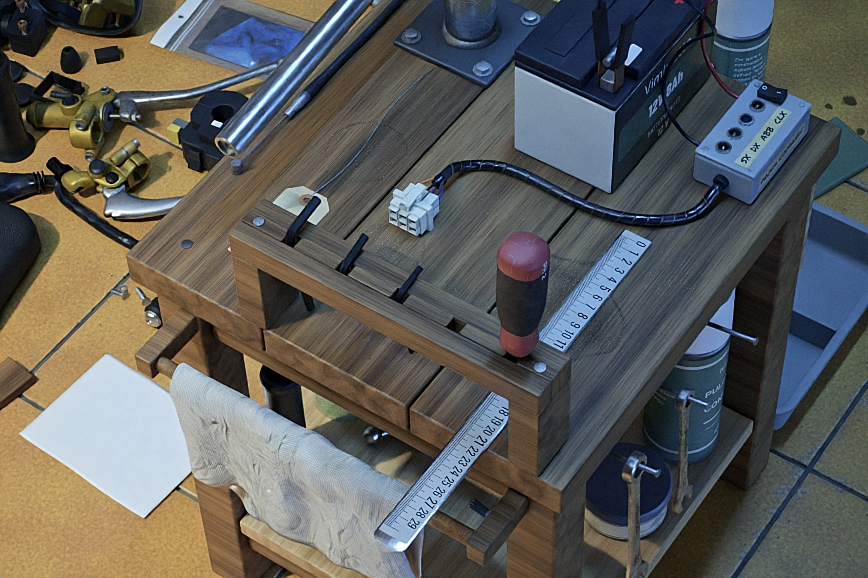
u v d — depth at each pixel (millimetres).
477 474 1531
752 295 1752
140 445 2004
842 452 1980
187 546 1932
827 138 1630
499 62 1682
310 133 1646
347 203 1600
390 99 1667
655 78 1569
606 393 1483
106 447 2001
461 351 1394
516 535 1536
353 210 1595
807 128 1627
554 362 1386
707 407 1536
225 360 1665
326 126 1651
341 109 1662
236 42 2326
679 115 1649
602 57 1517
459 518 1807
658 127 1621
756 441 1897
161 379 2053
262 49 2319
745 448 1905
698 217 1583
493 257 1563
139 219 2183
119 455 1997
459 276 1552
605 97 1532
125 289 2124
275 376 1776
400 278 1434
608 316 1526
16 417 2028
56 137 2259
